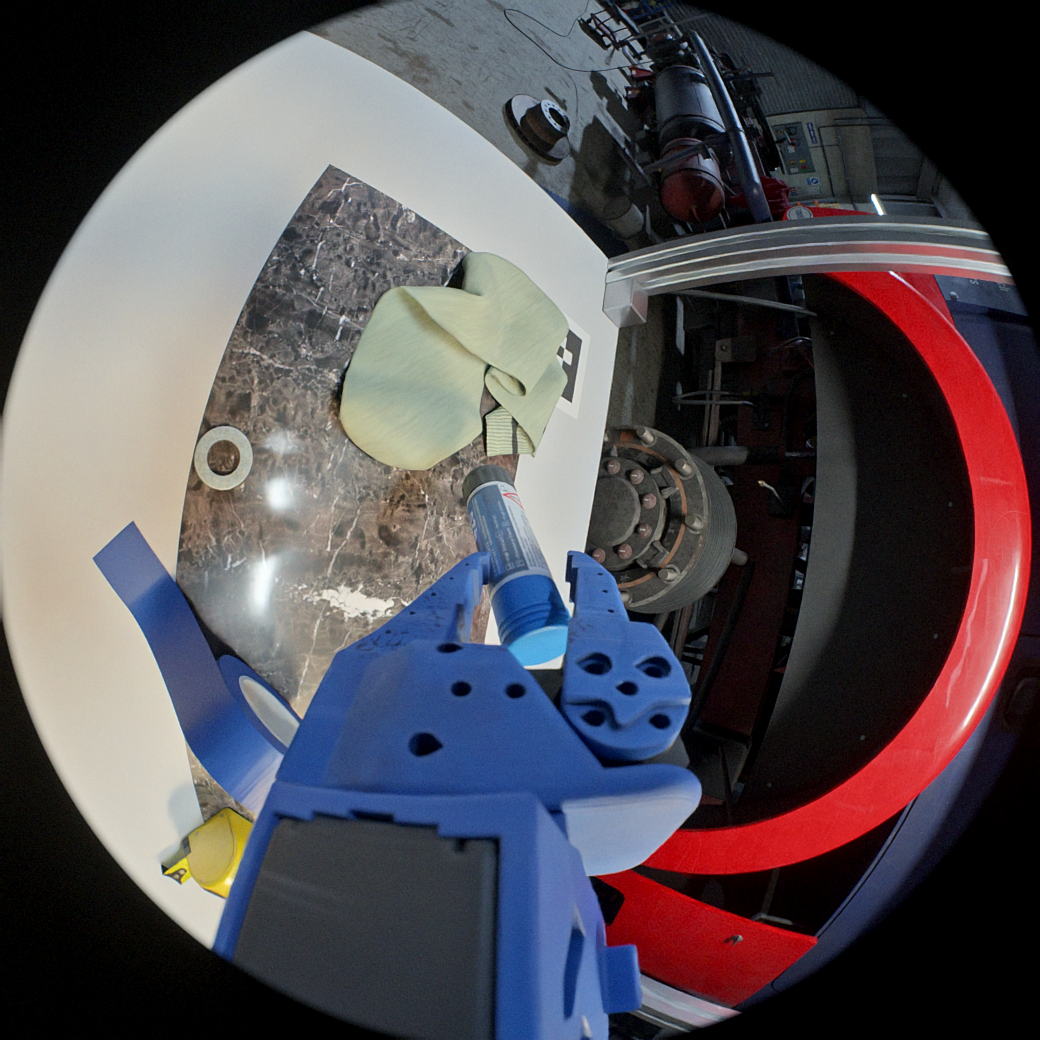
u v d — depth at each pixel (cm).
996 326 25.5
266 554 15.6
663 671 5.6
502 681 5.2
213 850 9.7
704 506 62.1
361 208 15.9
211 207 9.7
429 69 69.8
